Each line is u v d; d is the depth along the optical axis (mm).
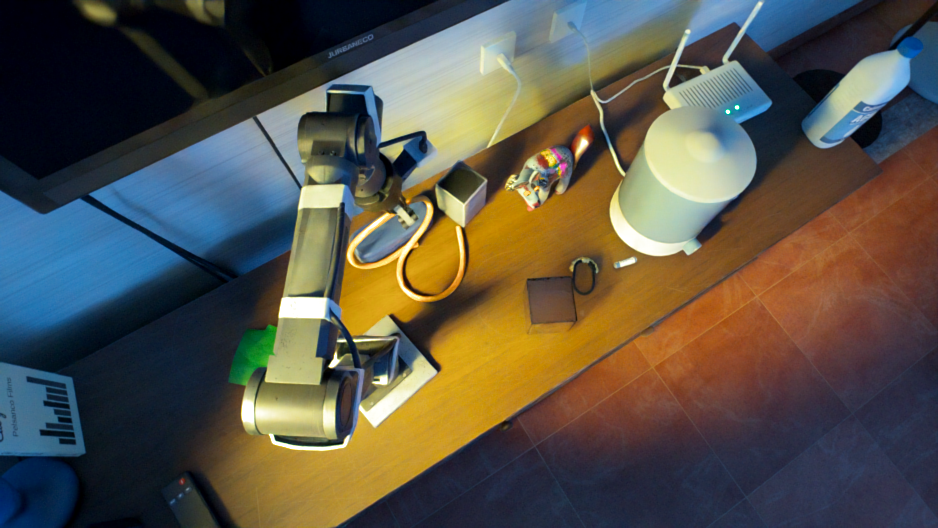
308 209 503
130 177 737
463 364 888
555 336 908
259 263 1122
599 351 900
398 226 934
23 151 472
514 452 1349
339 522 797
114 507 797
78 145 499
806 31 1789
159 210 824
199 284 1062
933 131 1740
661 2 1125
